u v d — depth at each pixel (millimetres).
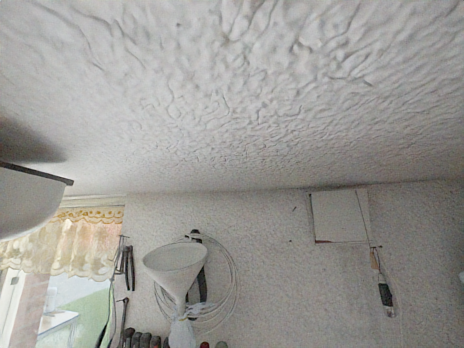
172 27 94
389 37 94
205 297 463
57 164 328
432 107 152
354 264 425
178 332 368
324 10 83
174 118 182
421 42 95
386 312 363
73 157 291
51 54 106
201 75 128
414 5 78
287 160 298
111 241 650
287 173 372
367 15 84
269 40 101
